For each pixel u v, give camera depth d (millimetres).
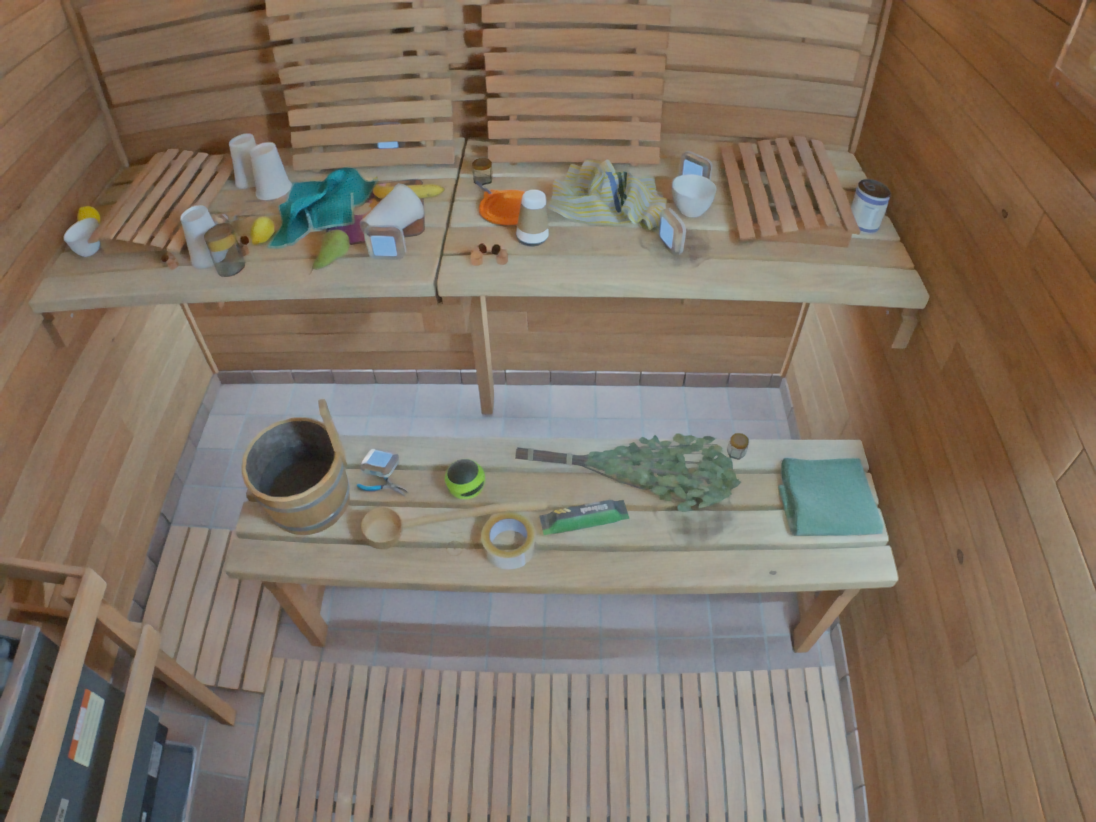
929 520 1347
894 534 1512
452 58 1526
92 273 1445
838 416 1888
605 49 1504
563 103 1535
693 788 1603
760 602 1937
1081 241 845
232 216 1530
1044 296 951
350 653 1849
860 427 1732
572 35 1401
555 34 1400
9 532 1325
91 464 1677
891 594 1506
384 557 1508
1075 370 878
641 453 1639
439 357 2365
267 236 1441
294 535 1541
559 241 1437
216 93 1603
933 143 1279
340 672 1802
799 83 1576
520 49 1509
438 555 1511
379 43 1412
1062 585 887
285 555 1507
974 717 1090
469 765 1650
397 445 1699
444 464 1664
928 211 1332
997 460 1099
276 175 1536
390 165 1613
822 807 1547
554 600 1954
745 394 2425
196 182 1562
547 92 1634
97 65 1497
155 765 1432
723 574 1474
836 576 1461
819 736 1669
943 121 1225
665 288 1358
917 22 1265
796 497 1515
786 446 1686
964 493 1211
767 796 1578
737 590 1471
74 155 1504
